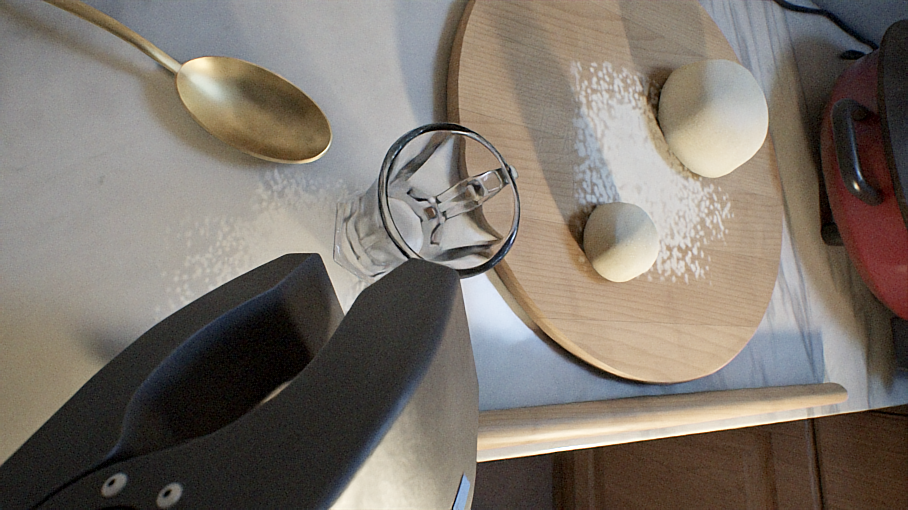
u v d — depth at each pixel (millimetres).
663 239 363
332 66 271
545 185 313
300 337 136
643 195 359
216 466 73
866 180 451
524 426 266
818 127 570
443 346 100
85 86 210
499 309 297
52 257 194
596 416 292
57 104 204
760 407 375
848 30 665
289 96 243
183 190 222
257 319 121
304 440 75
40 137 199
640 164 364
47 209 196
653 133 380
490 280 298
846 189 469
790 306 466
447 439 105
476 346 284
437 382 96
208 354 109
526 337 303
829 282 515
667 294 354
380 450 75
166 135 223
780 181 501
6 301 185
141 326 205
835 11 644
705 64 362
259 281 128
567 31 351
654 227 306
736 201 423
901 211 415
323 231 251
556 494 1338
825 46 625
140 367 97
